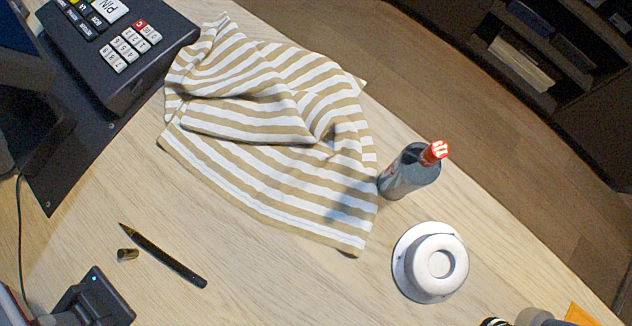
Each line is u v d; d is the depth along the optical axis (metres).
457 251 0.308
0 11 0.232
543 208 1.267
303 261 0.342
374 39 1.512
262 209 0.352
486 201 0.354
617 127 0.991
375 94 1.430
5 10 0.243
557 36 1.013
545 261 0.331
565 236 1.226
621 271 1.156
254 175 0.367
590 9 0.833
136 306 0.329
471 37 1.380
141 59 0.372
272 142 0.366
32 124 0.354
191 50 0.403
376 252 0.343
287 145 0.376
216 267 0.342
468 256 0.306
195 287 0.336
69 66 0.418
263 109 0.378
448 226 0.343
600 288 1.144
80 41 0.379
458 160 1.339
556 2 1.041
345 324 0.322
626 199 1.255
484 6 1.122
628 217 1.229
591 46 0.982
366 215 0.344
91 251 0.347
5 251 0.345
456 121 1.389
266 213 0.351
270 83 0.360
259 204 0.354
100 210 0.361
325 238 0.346
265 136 0.362
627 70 0.808
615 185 1.279
